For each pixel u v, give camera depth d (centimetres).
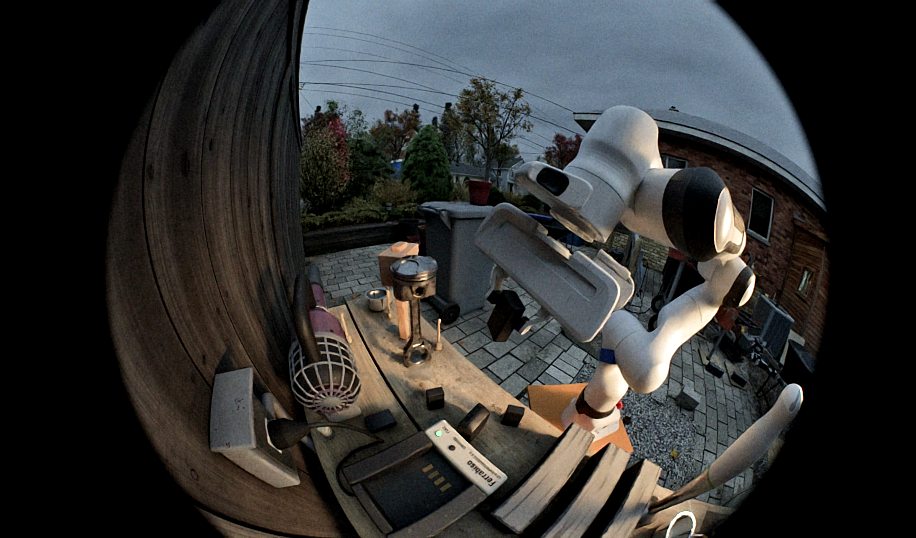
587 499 15.0
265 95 27.0
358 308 73.4
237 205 24.5
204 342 9.4
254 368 21.0
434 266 42.0
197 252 10.7
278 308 51.8
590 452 28.6
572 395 61.6
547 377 122.5
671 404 81.4
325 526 8.6
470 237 156.0
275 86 32.8
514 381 120.7
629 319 41.6
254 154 31.6
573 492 18.2
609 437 42.7
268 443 9.5
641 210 18.8
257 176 37.2
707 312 27.2
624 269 18.2
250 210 33.2
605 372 42.7
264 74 20.0
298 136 150.2
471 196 168.5
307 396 23.0
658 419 73.9
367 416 34.0
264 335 31.4
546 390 64.7
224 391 8.5
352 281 223.0
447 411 40.5
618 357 37.5
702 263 30.2
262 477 6.4
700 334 146.2
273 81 29.0
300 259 179.6
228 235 20.5
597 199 17.7
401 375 48.7
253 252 34.7
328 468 21.4
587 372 124.6
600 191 17.5
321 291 53.2
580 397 48.3
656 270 374.0
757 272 144.8
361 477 18.8
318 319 35.4
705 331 151.6
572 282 20.8
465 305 184.1
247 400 9.4
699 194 10.3
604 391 40.3
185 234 8.0
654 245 369.8
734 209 9.8
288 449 12.6
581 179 17.7
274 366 31.2
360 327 63.7
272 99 34.7
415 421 37.1
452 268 159.3
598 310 18.4
